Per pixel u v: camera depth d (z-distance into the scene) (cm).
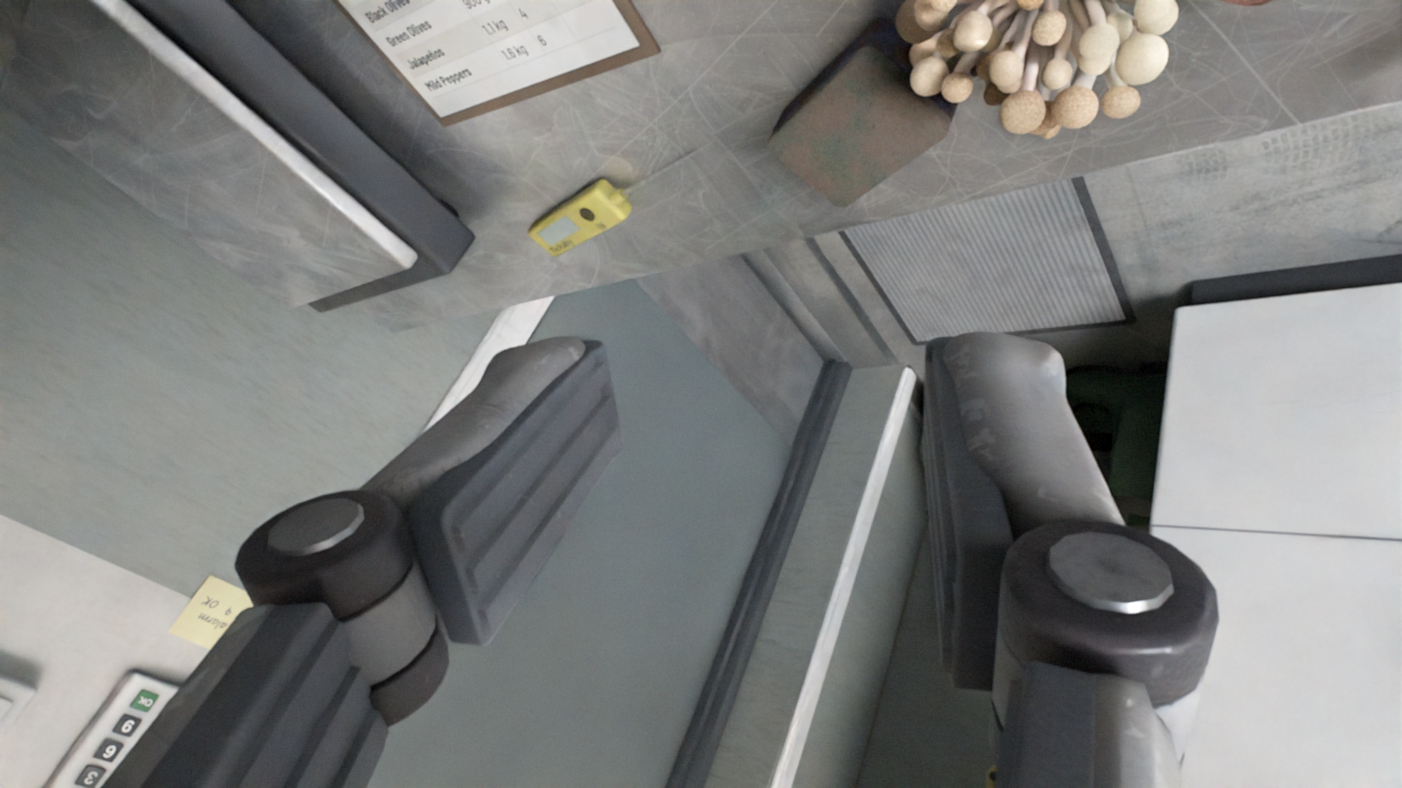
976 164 44.9
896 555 206.9
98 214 82.6
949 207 160.5
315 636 5.1
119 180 71.8
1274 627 107.2
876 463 199.0
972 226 162.5
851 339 213.2
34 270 78.5
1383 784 91.5
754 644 185.5
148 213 85.9
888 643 201.6
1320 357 125.9
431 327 110.4
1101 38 28.9
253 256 75.1
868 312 200.5
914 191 48.3
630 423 167.0
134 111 59.8
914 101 39.2
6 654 75.6
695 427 182.2
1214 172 133.0
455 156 63.1
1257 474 120.6
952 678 5.8
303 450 96.8
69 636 79.2
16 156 77.9
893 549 205.8
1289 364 128.1
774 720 170.4
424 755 129.1
